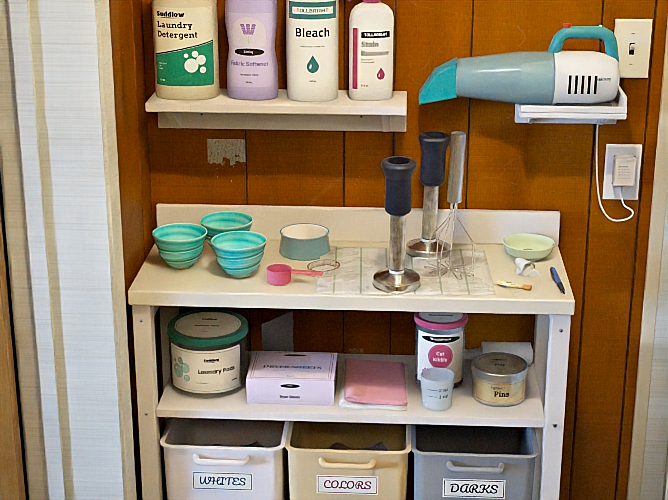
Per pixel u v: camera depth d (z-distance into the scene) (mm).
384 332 2803
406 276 2447
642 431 2834
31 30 2233
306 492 2581
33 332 2421
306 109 2511
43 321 2400
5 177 2323
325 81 2521
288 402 2564
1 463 2469
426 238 2613
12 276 2386
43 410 2461
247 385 2557
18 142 2300
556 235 2677
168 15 2492
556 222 2668
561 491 2905
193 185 2718
